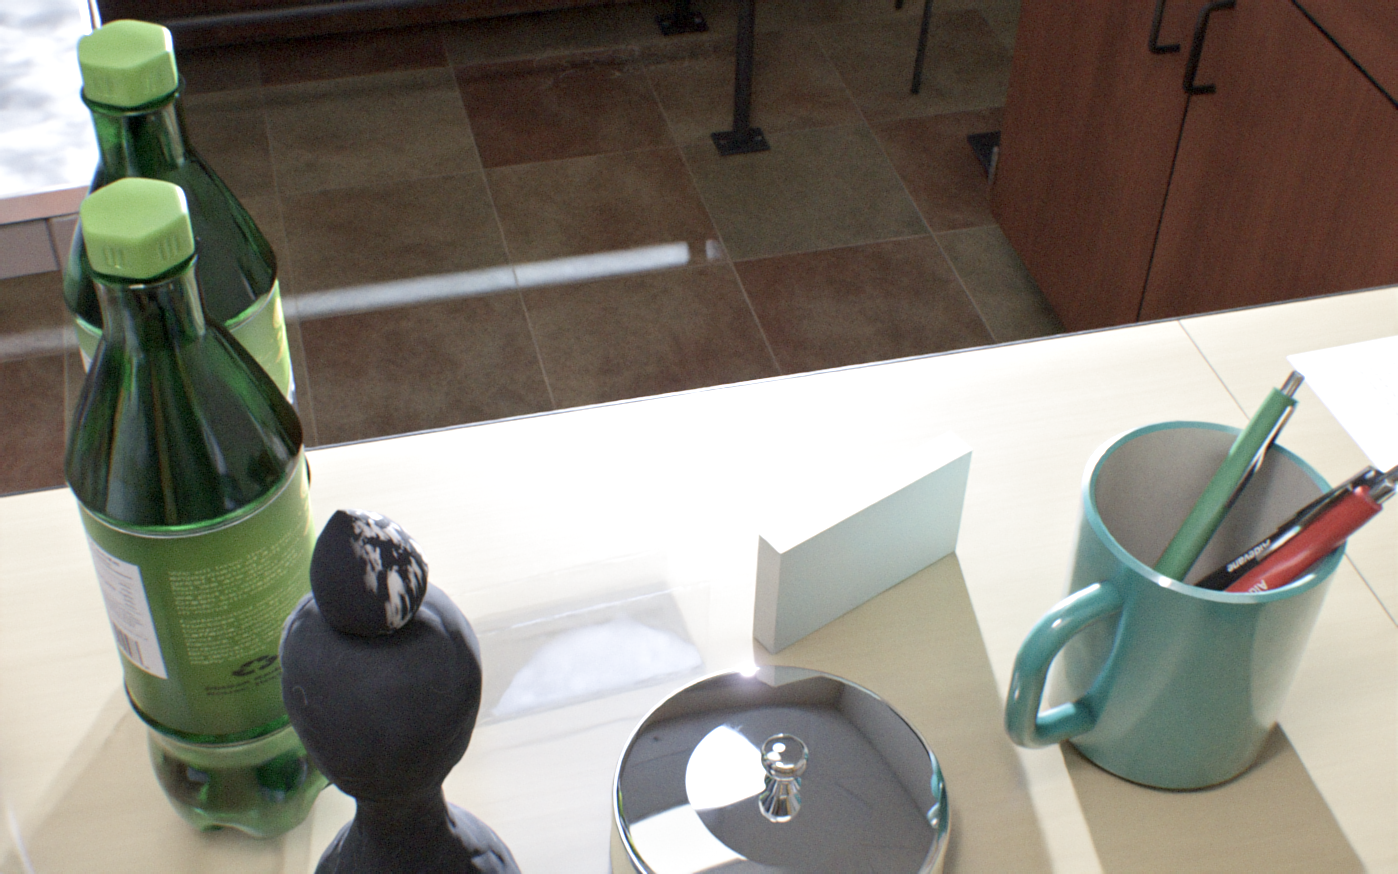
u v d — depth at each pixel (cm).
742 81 276.2
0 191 81.1
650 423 74.5
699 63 302.4
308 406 237.5
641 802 57.1
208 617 50.7
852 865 55.4
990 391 76.5
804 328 251.6
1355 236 169.1
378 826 48.8
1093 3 214.1
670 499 71.3
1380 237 165.3
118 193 45.6
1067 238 231.1
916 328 252.1
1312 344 79.2
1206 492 60.1
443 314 252.2
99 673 64.3
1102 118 216.4
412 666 44.1
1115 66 211.1
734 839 55.9
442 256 261.9
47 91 87.3
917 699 64.2
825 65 302.7
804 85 298.0
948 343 249.8
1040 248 239.8
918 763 58.5
